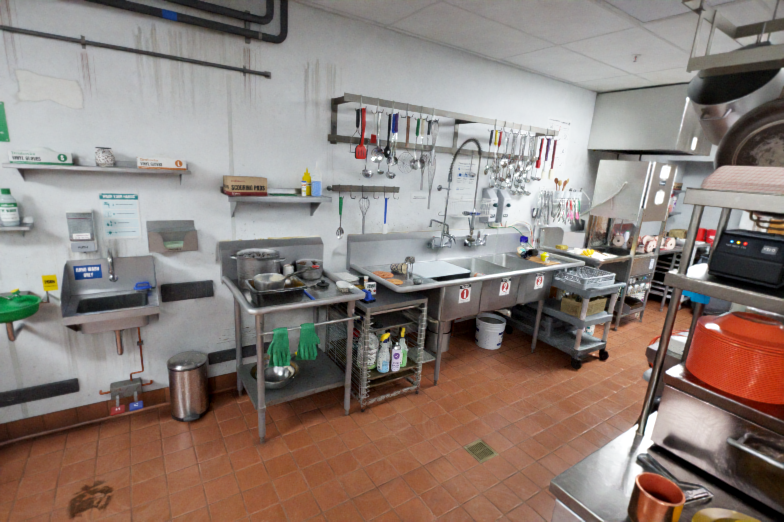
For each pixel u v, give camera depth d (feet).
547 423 9.112
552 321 12.456
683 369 3.983
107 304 7.493
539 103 13.382
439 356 10.162
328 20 8.841
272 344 7.139
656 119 13.404
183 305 8.598
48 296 6.851
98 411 8.133
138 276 7.918
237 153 8.461
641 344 13.932
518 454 8.031
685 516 3.224
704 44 9.178
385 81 9.990
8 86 6.291
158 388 8.724
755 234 3.582
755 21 7.716
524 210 14.316
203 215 8.384
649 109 13.557
